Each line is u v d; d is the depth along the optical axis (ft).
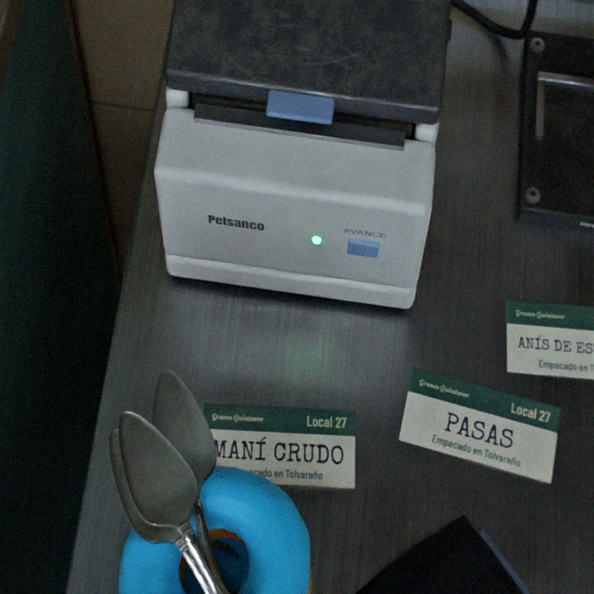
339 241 2.494
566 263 2.768
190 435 2.084
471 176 2.856
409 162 2.412
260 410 2.599
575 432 2.602
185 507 1.996
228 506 2.032
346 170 2.401
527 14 2.713
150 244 2.761
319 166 2.403
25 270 3.264
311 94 2.397
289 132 2.421
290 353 2.661
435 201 2.826
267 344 2.668
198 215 2.486
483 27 3.033
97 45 3.682
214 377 2.633
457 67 2.982
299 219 2.448
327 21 2.428
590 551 2.498
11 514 3.377
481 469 2.563
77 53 3.602
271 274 2.639
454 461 2.569
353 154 2.416
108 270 4.402
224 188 2.398
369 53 2.412
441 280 2.743
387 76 2.400
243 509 2.027
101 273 4.282
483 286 2.739
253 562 2.005
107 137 4.053
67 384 3.918
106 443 2.566
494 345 2.681
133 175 4.211
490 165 2.870
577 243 2.790
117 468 2.044
